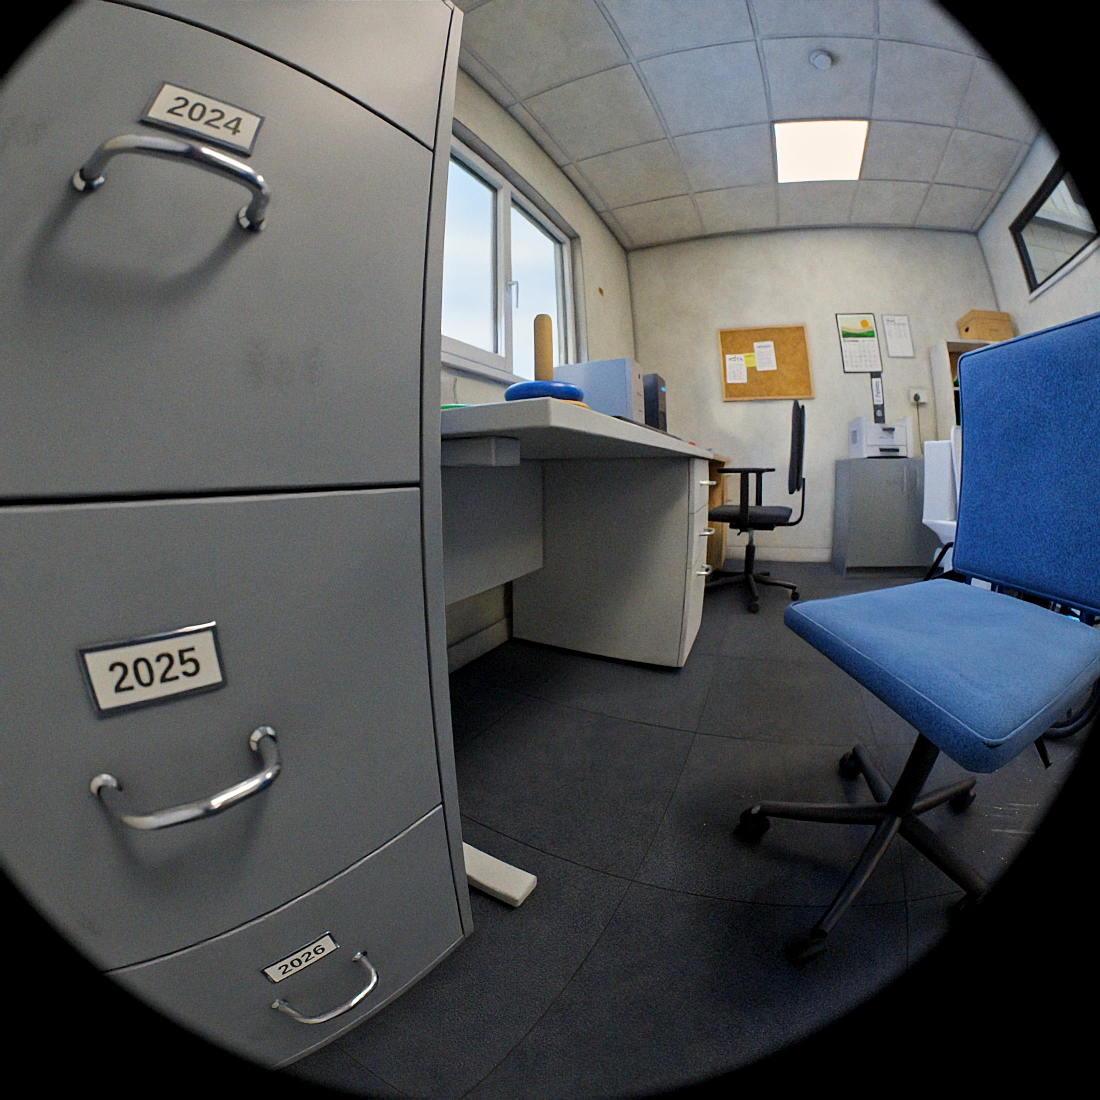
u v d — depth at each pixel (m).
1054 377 0.211
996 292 1.310
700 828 0.528
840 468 2.131
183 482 0.171
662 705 1.009
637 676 1.202
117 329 0.134
